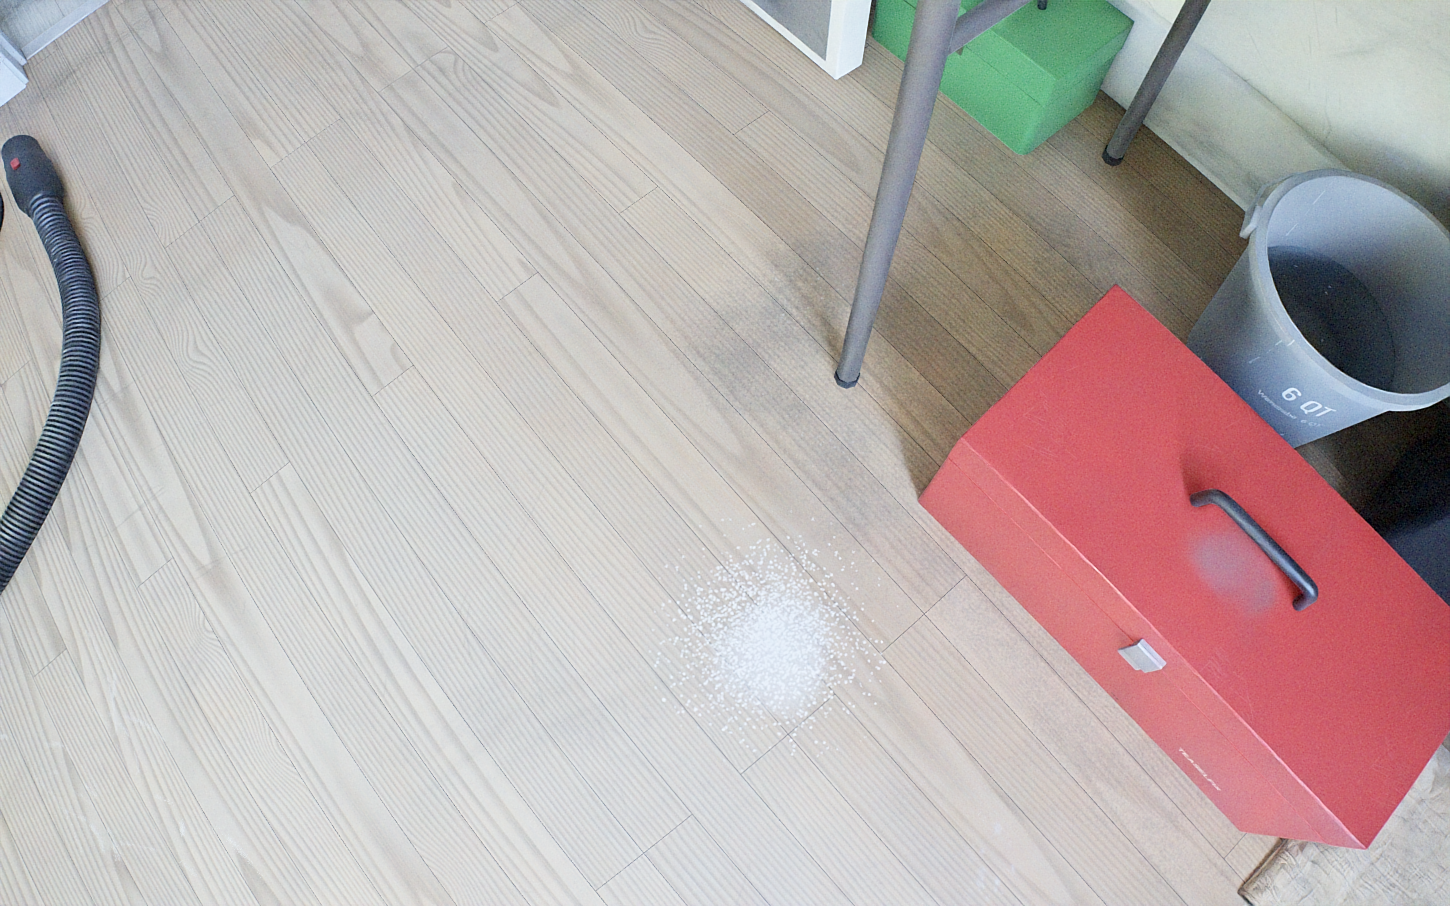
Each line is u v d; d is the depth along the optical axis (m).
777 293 0.926
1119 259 0.919
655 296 0.933
